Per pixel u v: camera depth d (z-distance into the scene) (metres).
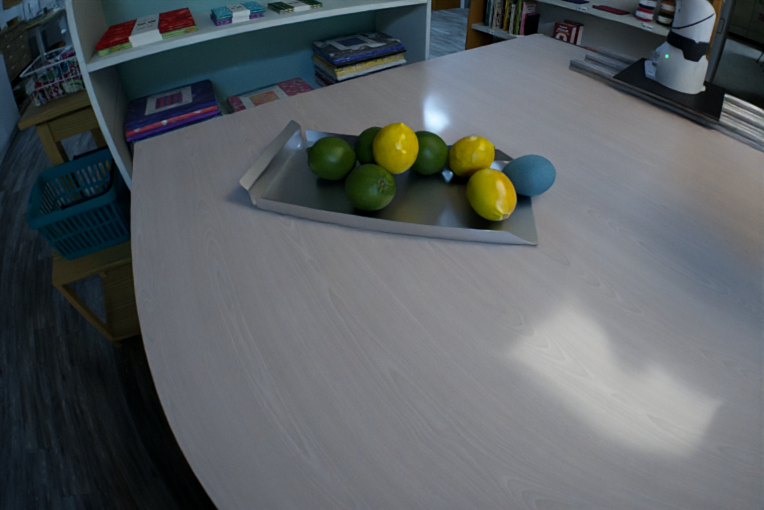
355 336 0.261
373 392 0.212
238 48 1.001
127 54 0.542
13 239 0.697
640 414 0.169
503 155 0.515
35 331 0.400
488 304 0.298
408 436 0.178
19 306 0.425
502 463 0.153
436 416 0.195
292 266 0.325
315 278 0.315
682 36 0.690
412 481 0.139
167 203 0.377
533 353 0.247
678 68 0.716
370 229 0.383
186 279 0.281
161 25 0.633
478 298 0.305
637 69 0.848
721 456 0.079
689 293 0.279
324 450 0.157
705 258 0.320
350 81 0.774
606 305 0.286
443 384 0.222
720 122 0.607
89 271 0.538
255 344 0.236
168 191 0.398
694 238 0.353
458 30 4.242
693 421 0.139
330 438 0.168
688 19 0.668
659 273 0.313
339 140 0.453
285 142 0.485
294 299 0.288
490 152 0.455
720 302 0.255
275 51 1.096
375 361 0.240
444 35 3.999
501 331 0.270
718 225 0.367
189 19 0.673
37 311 0.492
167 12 0.769
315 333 0.258
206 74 0.955
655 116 0.673
